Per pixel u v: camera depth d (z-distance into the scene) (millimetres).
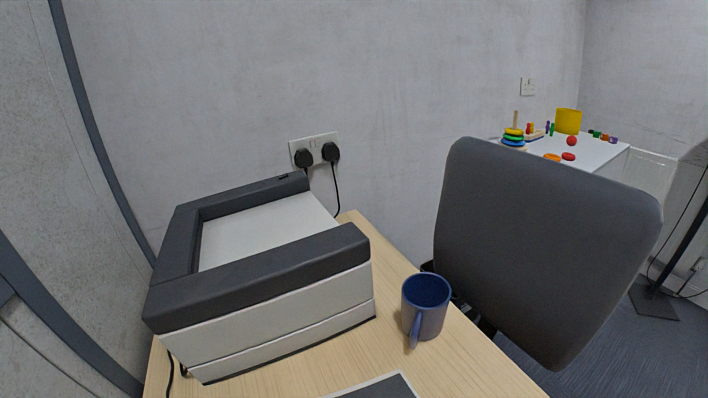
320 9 564
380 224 928
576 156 765
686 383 539
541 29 919
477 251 506
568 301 329
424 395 301
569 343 329
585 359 795
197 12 451
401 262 571
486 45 821
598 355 788
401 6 641
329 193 789
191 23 456
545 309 369
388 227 951
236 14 491
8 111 189
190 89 516
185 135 551
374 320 437
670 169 836
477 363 330
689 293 824
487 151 468
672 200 852
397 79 733
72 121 324
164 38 443
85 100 364
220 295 279
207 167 605
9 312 150
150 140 515
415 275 405
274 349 355
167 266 327
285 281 315
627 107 1017
